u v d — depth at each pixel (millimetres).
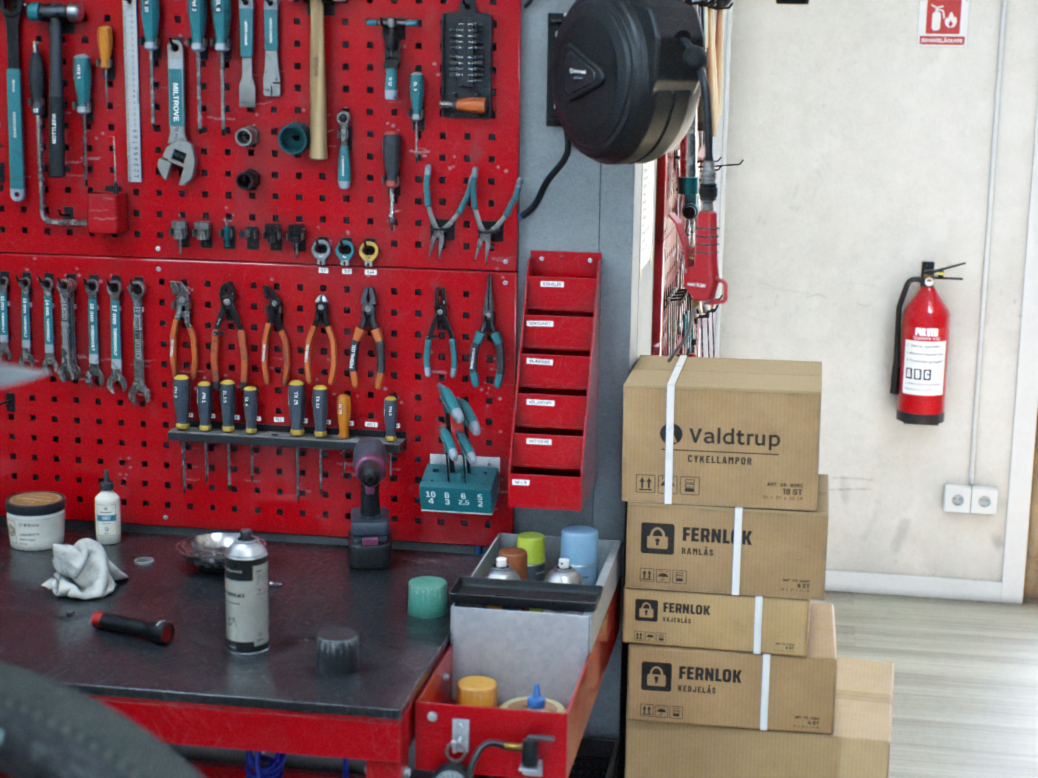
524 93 3005
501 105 2998
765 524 2963
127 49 3084
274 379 3167
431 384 3119
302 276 3119
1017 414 5643
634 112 2671
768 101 5591
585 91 2738
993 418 5671
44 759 1367
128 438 3238
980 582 5774
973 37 5447
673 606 3025
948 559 5788
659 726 3090
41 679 1402
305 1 2976
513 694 2744
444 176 3039
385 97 3002
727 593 2999
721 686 3038
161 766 1363
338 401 3115
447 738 2514
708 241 2618
